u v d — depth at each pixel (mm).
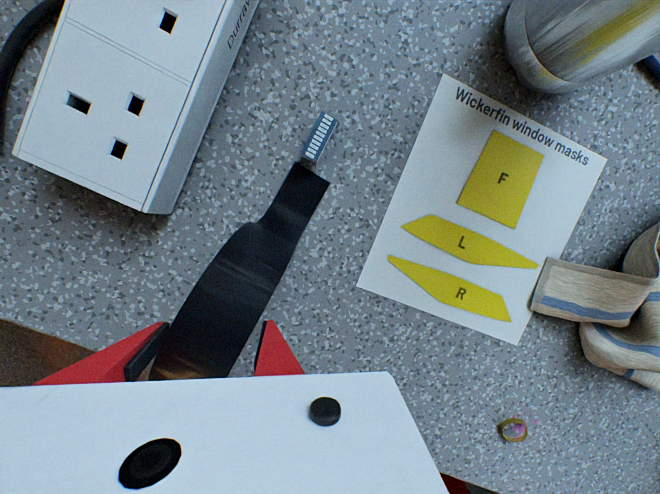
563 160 190
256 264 110
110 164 135
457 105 177
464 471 221
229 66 156
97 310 173
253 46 160
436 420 211
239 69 161
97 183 135
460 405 211
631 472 240
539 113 184
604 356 193
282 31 161
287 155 171
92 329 174
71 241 166
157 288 175
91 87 129
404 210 184
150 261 172
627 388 226
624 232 204
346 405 57
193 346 98
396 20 166
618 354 189
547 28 138
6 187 158
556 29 135
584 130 189
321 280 185
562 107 185
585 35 128
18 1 146
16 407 53
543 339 210
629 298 172
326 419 51
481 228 191
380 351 198
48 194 160
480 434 217
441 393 208
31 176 158
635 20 113
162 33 129
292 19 160
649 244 182
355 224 182
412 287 192
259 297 105
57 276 168
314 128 159
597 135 190
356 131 173
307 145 160
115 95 131
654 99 191
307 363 193
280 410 55
